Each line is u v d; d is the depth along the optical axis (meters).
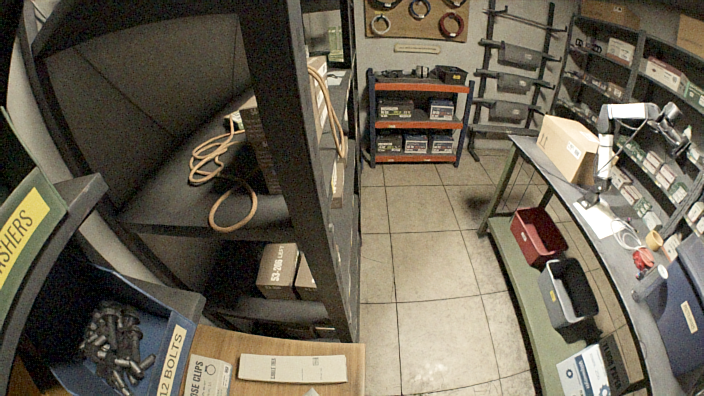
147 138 0.411
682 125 0.621
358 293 1.383
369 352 1.201
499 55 1.956
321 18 1.884
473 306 1.353
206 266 0.641
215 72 0.660
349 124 1.171
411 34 1.935
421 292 1.477
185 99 0.533
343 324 0.505
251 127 0.250
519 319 1.220
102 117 0.272
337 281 0.356
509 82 2.057
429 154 2.484
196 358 0.389
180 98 0.511
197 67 0.560
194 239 0.596
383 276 1.593
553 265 1.103
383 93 2.428
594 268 1.355
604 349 0.582
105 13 0.135
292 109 0.175
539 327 0.956
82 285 0.197
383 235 1.869
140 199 0.342
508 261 1.319
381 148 2.496
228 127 0.544
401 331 1.287
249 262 0.670
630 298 0.402
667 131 0.305
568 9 1.409
